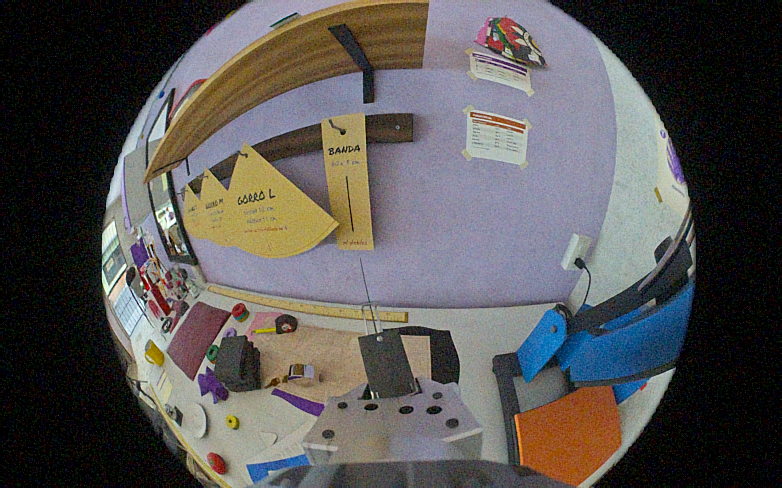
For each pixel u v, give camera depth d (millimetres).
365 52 161
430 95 263
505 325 469
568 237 394
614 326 196
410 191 382
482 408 283
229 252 518
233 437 151
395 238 448
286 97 256
